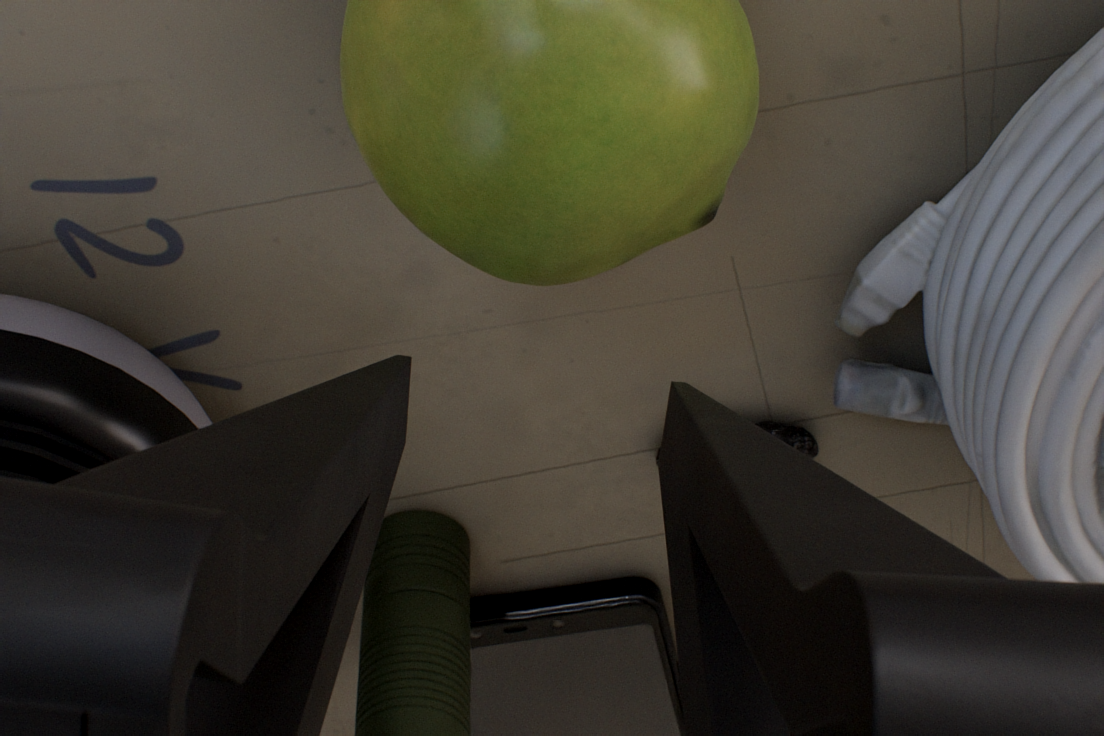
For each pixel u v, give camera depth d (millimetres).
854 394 376
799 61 331
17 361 328
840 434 400
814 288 370
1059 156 307
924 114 340
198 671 117
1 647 103
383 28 269
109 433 332
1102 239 292
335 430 149
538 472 405
